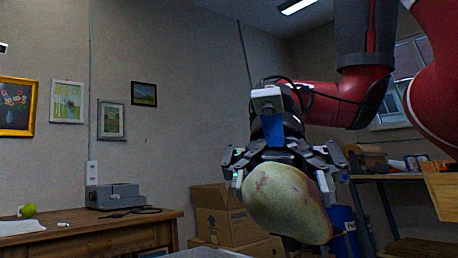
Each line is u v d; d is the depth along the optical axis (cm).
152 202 188.3
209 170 225.7
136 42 227.2
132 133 197.2
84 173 168.2
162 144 208.4
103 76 199.4
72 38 195.5
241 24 326.9
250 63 310.4
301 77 357.2
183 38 261.3
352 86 45.3
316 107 47.0
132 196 152.0
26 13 182.5
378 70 43.6
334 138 315.6
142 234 117.9
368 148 247.1
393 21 43.5
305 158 31.6
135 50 223.9
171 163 207.3
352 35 45.7
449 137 32.5
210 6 293.3
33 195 150.5
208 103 251.1
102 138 180.6
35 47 178.4
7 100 157.1
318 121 47.9
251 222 179.1
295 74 360.4
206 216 185.0
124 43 219.9
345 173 29.1
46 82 174.9
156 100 215.3
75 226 103.2
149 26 241.5
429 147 249.4
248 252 163.9
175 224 127.7
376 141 272.9
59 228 100.7
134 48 224.0
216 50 283.5
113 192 147.6
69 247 101.1
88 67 195.0
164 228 124.7
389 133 274.6
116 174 180.6
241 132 263.3
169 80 233.8
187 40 263.5
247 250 163.9
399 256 213.0
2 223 105.0
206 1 284.1
